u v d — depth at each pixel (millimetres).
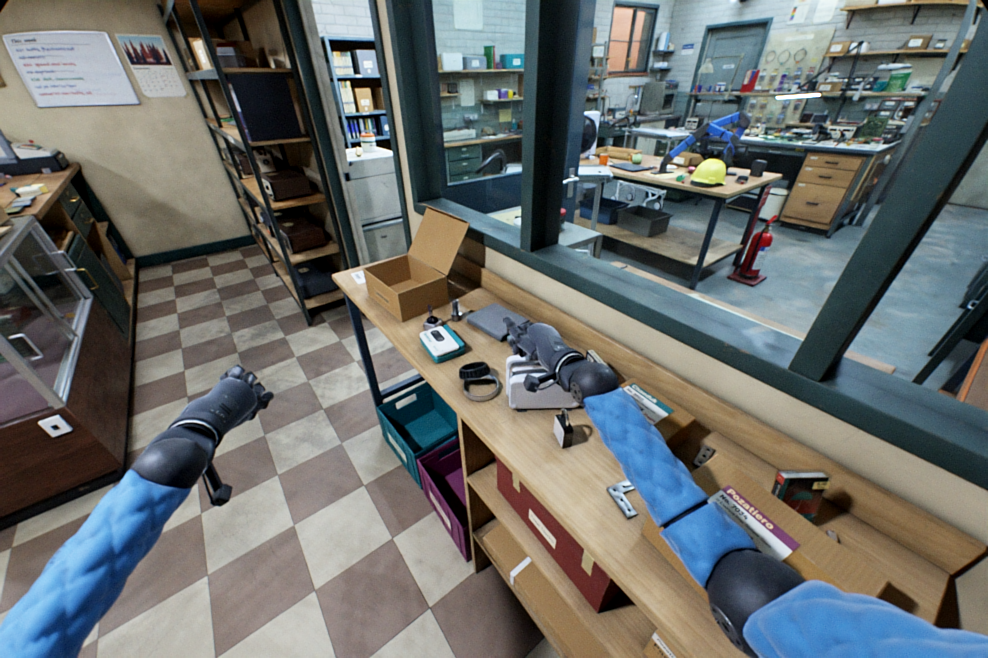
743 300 2989
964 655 200
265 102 2106
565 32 819
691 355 774
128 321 2652
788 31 5436
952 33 4363
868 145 3739
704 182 2899
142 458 448
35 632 331
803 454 650
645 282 899
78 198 2670
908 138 3810
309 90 2061
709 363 748
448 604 1305
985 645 197
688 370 793
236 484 1709
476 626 1252
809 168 3953
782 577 354
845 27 5010
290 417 2043
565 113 916
